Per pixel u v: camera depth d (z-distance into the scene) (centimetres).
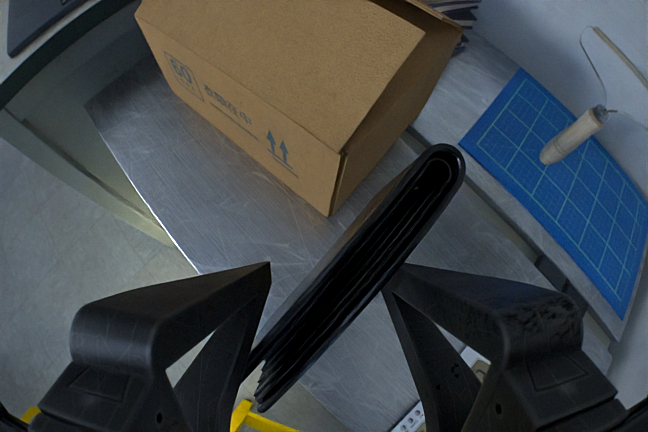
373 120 20.7
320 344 9.2
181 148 33.9
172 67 28.9
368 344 28.0
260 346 9.1
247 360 8.9
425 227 9.3
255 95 21.1
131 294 5.8
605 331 29.8
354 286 10.2
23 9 28.7
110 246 104.1
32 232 102.5
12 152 115.1
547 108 40.1
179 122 35.1
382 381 26.8
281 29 19.9
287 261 30.3
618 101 33.8
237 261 30.0
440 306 6.6
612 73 32.0
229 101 25.4
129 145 33.7
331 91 19.3
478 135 36.8
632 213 35.0
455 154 9.6
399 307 9.6
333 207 29.4
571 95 40.6
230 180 32.9
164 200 31.6
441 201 9.5
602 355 27.8
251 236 30.9
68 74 35.2
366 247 13.2
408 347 8.6
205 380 7.3
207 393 6.9
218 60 21.4
